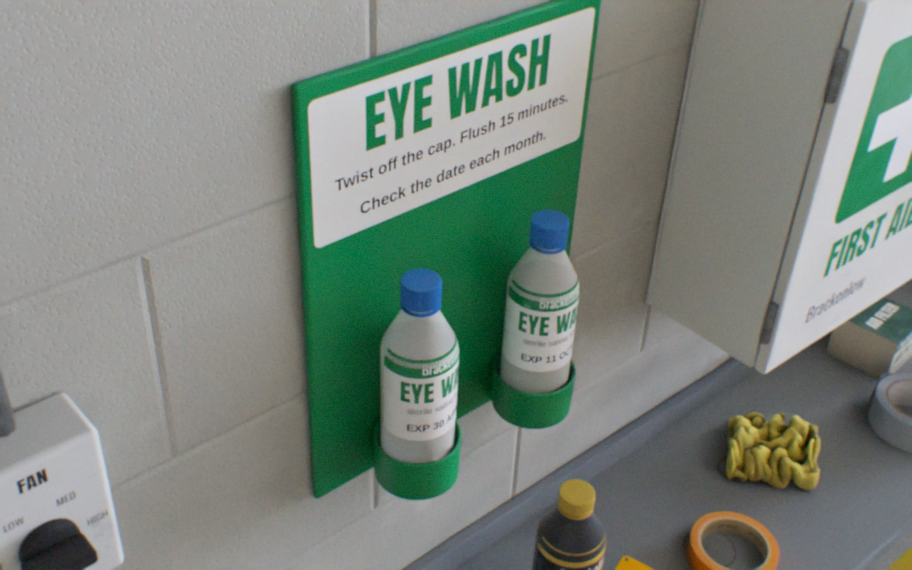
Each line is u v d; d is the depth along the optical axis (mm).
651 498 1363
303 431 989
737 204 1126
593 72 1015
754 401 1513
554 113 991
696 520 1337
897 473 1413
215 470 937
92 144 709
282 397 948
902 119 1099
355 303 937
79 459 754
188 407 880
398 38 837
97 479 774
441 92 882
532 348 1037
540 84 958
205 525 963
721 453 1430
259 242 844
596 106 1044
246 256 842
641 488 1376
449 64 873
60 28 658
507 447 1242
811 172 1044
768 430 1427
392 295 964
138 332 809
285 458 991
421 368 925
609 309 1244
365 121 842
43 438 745
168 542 942
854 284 1229
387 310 970
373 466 1070
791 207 1076
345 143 840
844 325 1560
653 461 1414
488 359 1113
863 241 1186
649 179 1168
